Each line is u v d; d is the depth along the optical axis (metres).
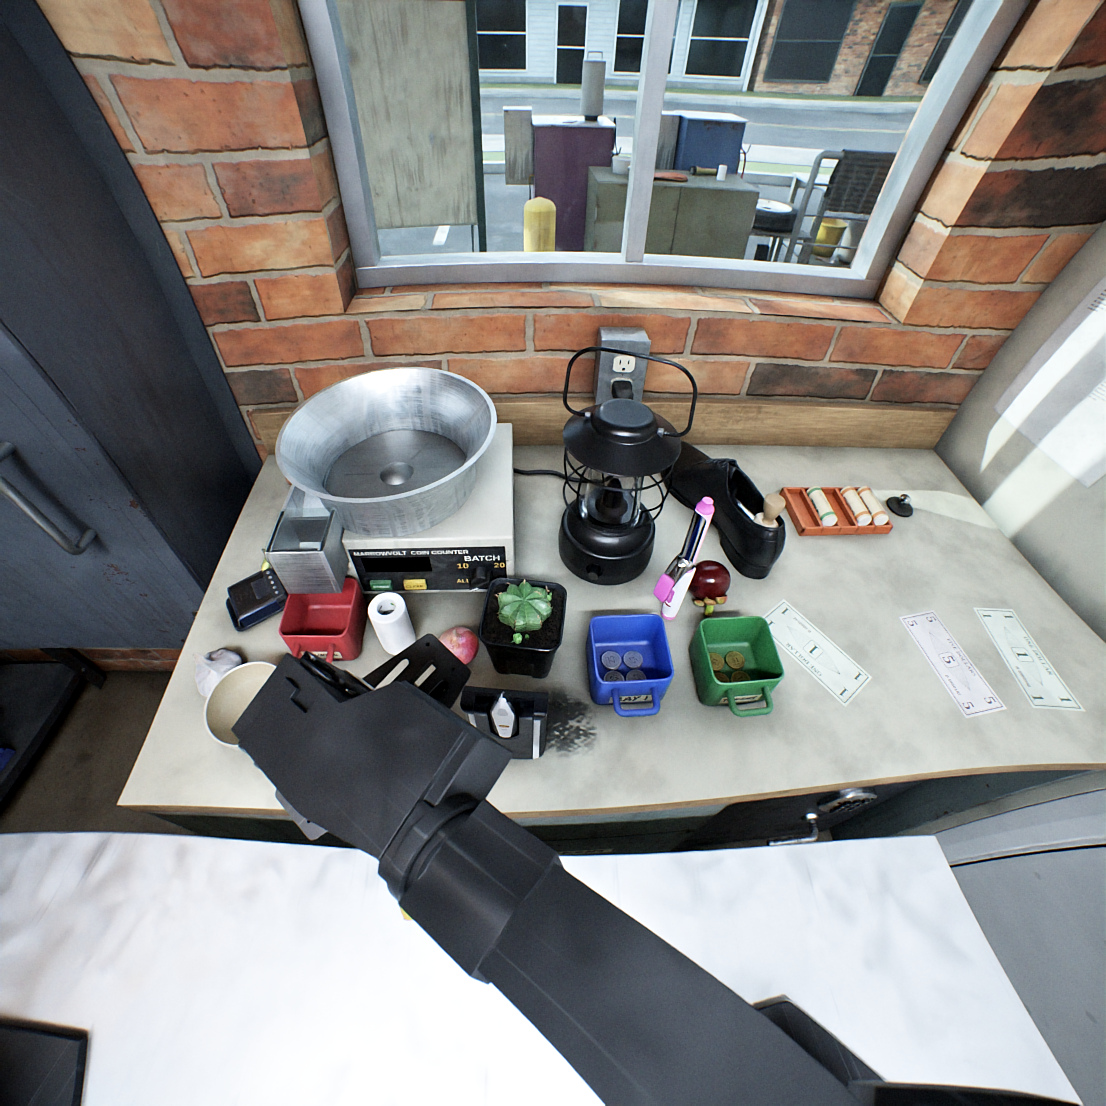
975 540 0.787
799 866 0.482
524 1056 0.386
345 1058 0.384
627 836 0.671
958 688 0.608
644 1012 0.128
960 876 0.921
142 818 1.260
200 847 0.483
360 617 0.646
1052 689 0.606
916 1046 0.395
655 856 0.493
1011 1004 0.415
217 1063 0.383
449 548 0.623
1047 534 0.743
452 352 0.803
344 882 0.470
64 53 0.503
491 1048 0.389
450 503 0.621
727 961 0.429
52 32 0.494
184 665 0.619
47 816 1.258
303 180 0.600
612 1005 0.130
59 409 0.528
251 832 0.617
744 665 0.634
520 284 0.809
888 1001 0.411
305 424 0.637
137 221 0.613
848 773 0.541
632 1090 0.118
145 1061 0.385
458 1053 0.386
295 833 0.616
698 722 0.588
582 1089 0.374
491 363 0.822
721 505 0.742
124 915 0.443
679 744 0.570
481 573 0.644
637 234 0.766
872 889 0.466
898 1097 0.111
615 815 0.564
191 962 0.422
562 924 0.148
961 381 0.860
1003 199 0.641
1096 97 0.573
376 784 0.181
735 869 0.482
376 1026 0.396
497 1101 0.370
